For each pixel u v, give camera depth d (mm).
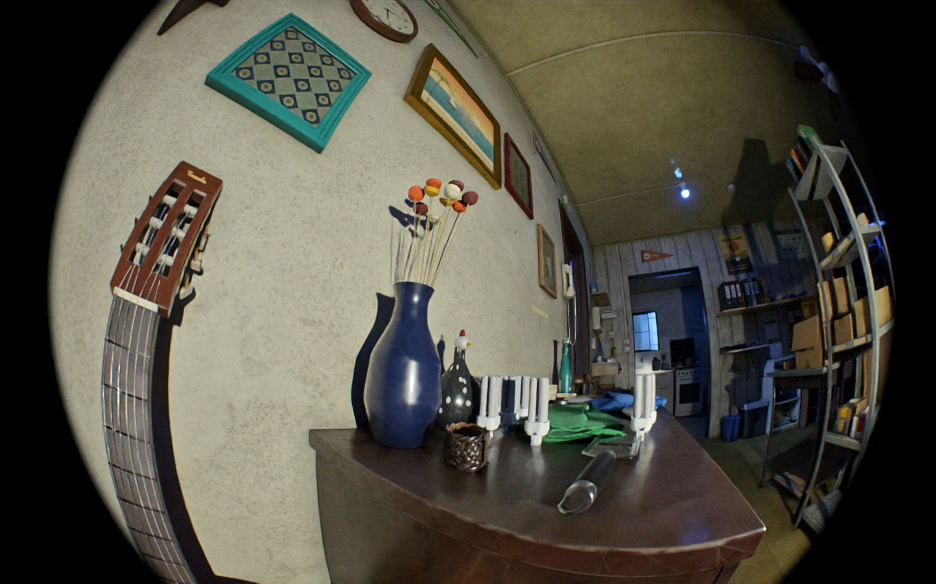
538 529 121
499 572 118
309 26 257
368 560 179
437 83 623
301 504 235
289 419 265
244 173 238
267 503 194
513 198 1022
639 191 2152
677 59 828
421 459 256
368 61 421
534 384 362
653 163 1767
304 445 272
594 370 2286
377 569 169
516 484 199
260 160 257
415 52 568
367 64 419
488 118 888
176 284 126
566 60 1111
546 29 933
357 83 378
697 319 3791
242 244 242
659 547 70
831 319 327
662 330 4172
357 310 389
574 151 1851
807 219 1348
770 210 1671
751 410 1441
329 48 313
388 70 475
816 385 346
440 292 570
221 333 210
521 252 1011
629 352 2744
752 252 1998
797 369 538
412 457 259
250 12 151
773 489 433
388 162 472
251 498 179
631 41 852
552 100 1426
